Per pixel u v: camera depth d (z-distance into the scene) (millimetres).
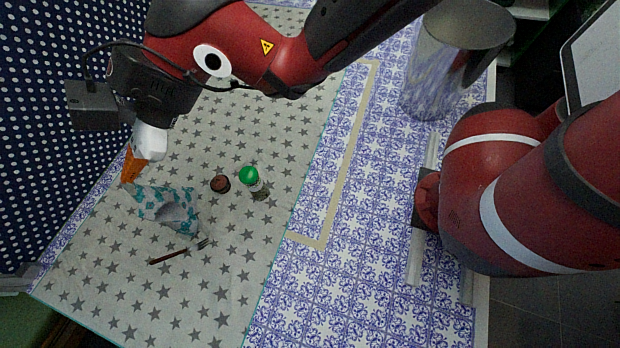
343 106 912
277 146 860
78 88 286
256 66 304
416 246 639
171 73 287
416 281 603
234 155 862
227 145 884
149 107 318
